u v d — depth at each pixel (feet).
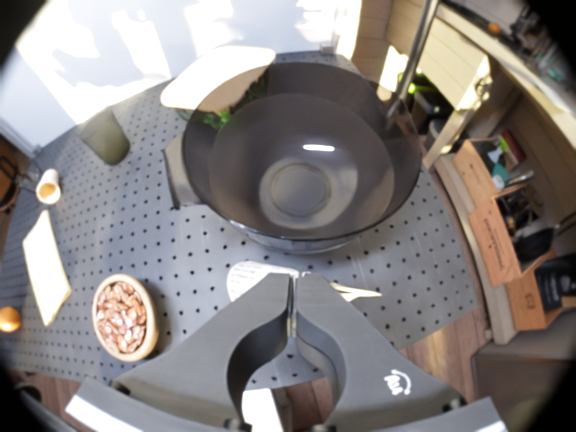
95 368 0.729
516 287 2.211
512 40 1.366
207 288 0.934
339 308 0.231
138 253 0.993
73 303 0.863
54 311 0.818
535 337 1.674
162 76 1.528
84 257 0.977
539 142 2.061
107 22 0.867
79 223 1.066
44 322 0.787
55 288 0.857
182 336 0.847
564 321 1.447
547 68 1.006
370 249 0.990
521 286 2.105
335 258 0.979
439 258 0.959
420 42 0.670
